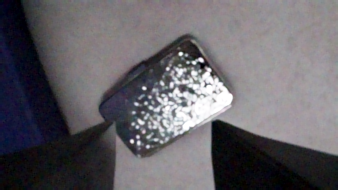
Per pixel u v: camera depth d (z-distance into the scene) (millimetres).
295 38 218
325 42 214
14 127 291
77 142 65
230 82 238
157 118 247
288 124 240
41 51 261
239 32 225
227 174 77
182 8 227
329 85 223
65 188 52
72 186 55
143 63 242
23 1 248
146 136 255
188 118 243
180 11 228
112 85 258
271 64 227
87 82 261
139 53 244
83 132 77
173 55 230
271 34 220
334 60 216
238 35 225
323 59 218
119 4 234
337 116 229
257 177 56
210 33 229
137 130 255
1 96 283
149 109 246
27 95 222
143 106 246
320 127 235
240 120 247
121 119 255
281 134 244
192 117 242
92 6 239
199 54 226
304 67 223
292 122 239
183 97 238
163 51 240
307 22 212
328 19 208
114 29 242
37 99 240
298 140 243
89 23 244
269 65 228
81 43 251
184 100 238
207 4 222
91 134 74
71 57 257
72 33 250
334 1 202
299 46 219
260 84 234
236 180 69
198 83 232
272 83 232
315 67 221
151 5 230
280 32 219
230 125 87
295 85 229
